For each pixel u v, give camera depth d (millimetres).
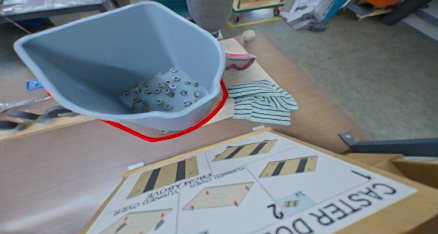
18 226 334
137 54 418
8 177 379
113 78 432
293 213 166
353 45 1935
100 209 264
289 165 254
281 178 227
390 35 2065
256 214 176
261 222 165
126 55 400
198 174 299
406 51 1916
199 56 370
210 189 243
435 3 1934
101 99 338
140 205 247
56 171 389
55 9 928
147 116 200
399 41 2009
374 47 1931
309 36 1989
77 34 301
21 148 413
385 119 1431
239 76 562
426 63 1823
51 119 419
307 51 1848
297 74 579
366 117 1434
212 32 759
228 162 317
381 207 149
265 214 173
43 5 893
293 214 165
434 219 265
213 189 241
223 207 199
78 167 396
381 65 1778
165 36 414
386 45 1959
